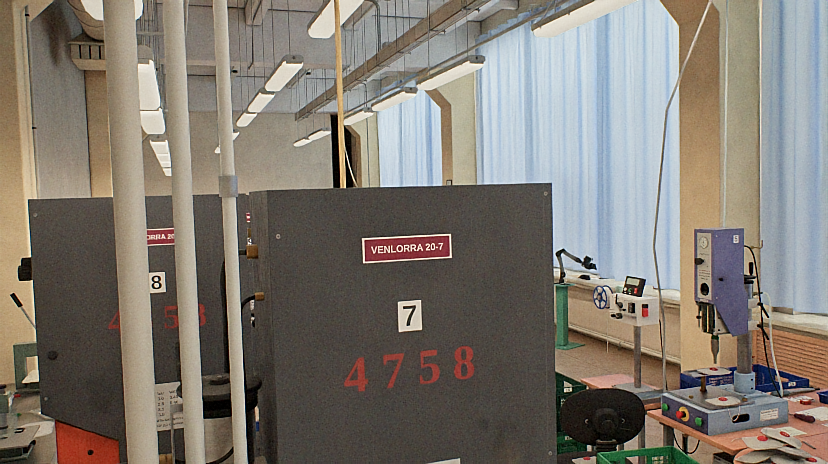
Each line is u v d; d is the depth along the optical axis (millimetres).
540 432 1048
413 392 979
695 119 6105
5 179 4154
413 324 973
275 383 915
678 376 6959
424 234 972
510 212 1014
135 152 742
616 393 3484
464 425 1007
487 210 1002
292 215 911
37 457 2932
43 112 6493
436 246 979
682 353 6408
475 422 1012
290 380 921
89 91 9700
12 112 4149
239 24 10356
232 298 787
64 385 1402
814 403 3686
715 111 5876
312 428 934
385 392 965
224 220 783
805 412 3544
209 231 1479
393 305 963
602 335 8559
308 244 920
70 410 1408
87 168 9516
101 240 1411
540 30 4396
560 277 8397
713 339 3439
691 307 6266
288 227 910
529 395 1039
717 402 3329
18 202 4182
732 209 5929
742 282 3403
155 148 6722
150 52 2678
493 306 1012
